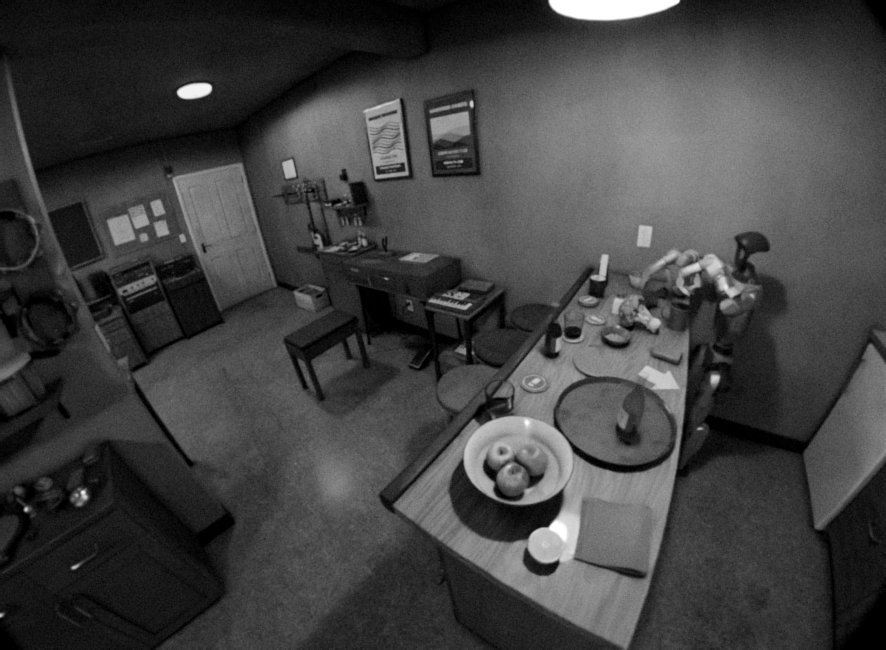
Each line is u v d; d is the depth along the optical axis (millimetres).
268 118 3328
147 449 1093
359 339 2608
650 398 836
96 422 920
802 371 1155
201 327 3777
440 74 1838
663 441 696
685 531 1138
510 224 2025
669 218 1397
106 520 690
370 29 1453
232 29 1012
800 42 682
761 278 1188
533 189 1821
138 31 758
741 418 1466
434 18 1665
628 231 1565
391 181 2529
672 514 1232
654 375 923
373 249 2909
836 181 808
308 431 2111
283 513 1533
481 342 1719
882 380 717
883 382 708
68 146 2058
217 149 3848
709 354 1205
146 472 1092
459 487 695
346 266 2639
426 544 1345
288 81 2587
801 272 1043
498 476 647
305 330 2396
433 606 1080
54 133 1641
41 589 487
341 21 1316
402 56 1839
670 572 999
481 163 1962
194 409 2398
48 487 708
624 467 663
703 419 1218
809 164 867
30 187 636
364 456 1880
